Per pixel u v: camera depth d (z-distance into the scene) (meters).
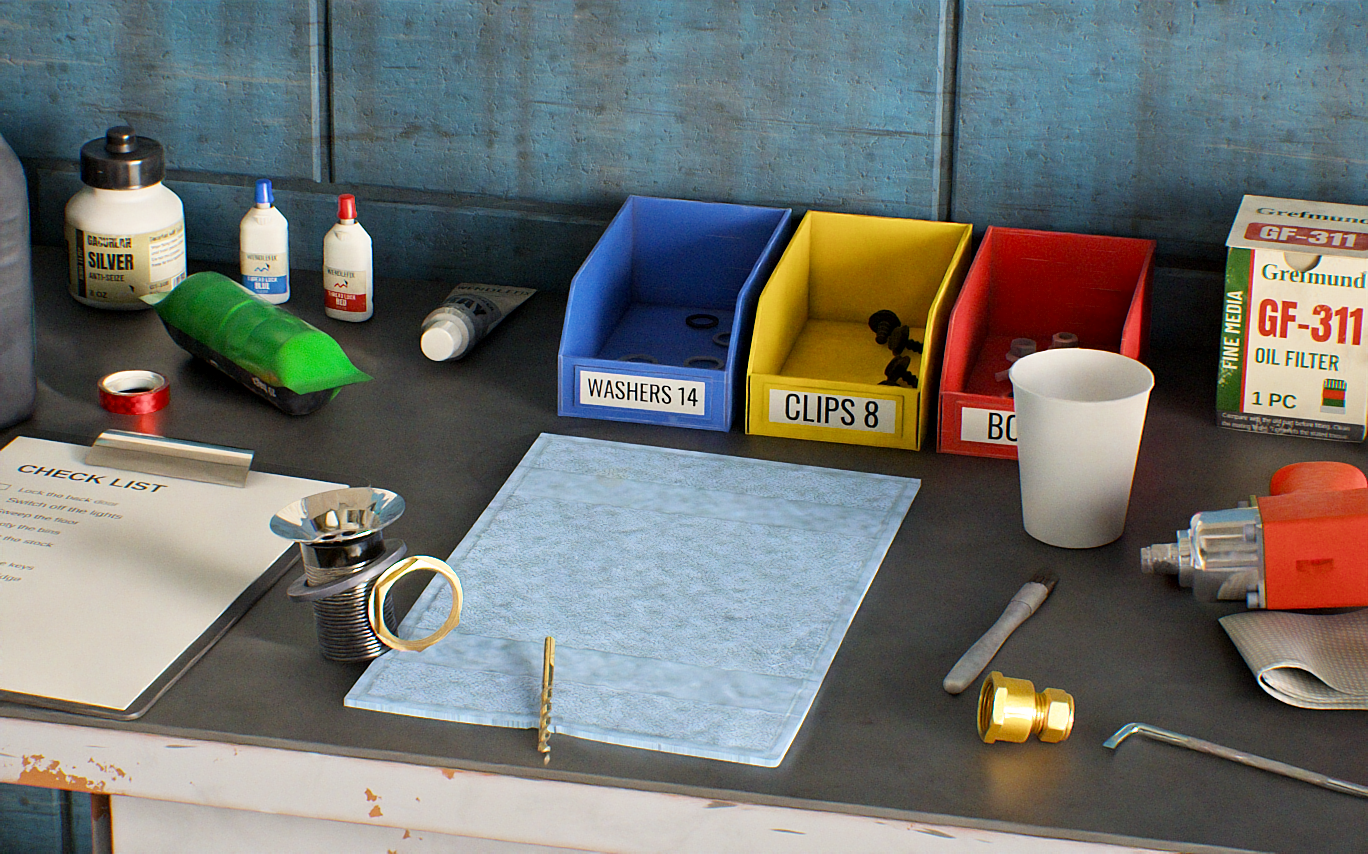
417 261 2.634
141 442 2.339
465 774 2.021
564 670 2.101
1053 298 2.531
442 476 2.340
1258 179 2.491
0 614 2.153
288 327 2.410
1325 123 2.469
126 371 2.448
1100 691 2.097
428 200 2.621
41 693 2.068
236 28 2.599
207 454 2.326
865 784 1.999
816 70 2.526
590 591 2.189
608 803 2.010
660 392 2.403
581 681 2.090
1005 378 2.473
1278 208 2.435
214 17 2.600
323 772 2.039
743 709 2.063
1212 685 2.105
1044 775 2.010
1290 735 2.054
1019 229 2.519
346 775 2.036
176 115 2.631
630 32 2.543
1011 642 2.149
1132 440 2.238
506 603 2.174
